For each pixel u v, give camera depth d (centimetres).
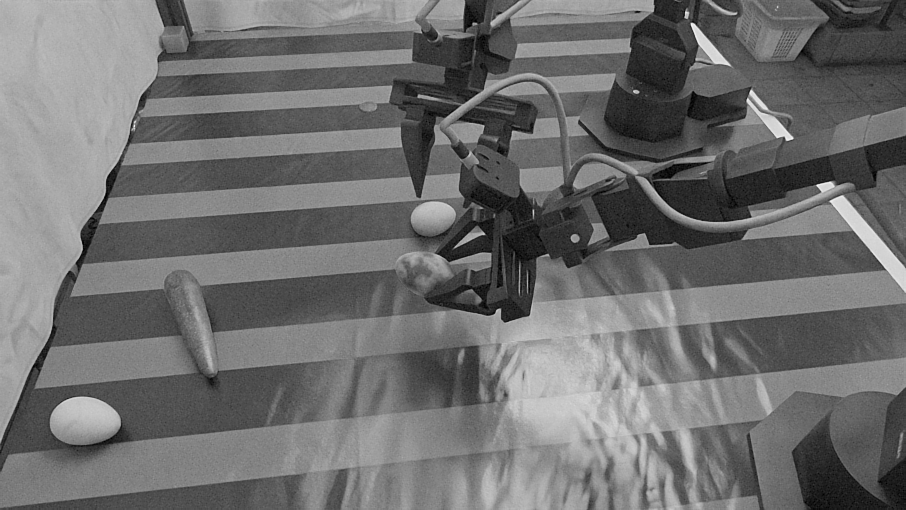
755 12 267.8
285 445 63.7
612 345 73.1
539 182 94.0
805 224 88.3
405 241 84.7
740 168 45.9
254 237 84.8
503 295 55.0
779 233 86.9
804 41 265.2
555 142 101.2
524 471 62.1
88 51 88.9
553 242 55.2
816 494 57.6
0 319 64.9
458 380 69.4
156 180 92.9
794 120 240.3
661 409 67.2
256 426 65.1
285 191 91.6
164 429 64.7
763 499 59.5
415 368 70.4
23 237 71.3
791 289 79.6
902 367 71.5
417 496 60.2
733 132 104.0
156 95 109.2
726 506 60.0
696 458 63.4
